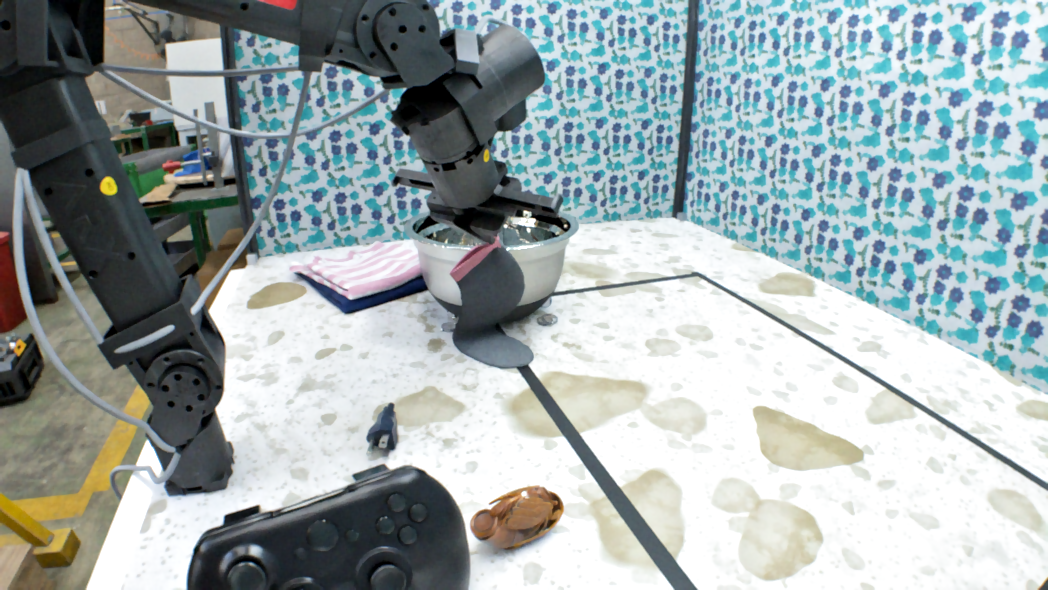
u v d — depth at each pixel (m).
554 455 0.414
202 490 0.347
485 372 0.537
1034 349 0.467
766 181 0.902
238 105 0.763
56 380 1.581
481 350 0.574
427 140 0.354
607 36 0.958
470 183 0.403
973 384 0.487
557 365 0.552
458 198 0.417
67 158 0.229
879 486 0.355
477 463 0.403
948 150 0.550
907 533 0.305
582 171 1.059
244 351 0.559
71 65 0.220
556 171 1.038
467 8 0.844
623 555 0.315
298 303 0.693
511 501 0.309
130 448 1.290
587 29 0.938
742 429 0.441
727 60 0.938
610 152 1.065
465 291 0.539
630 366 0.551
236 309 0.668
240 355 0.550
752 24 0.851
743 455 0.407
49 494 1.060
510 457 0.411
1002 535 0.286
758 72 0.866
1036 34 0.408
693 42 1.013
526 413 0.470
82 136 0.229
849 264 0.746
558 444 0.428
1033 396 0.453
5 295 1.900
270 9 0.261
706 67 1.003
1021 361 0.484
